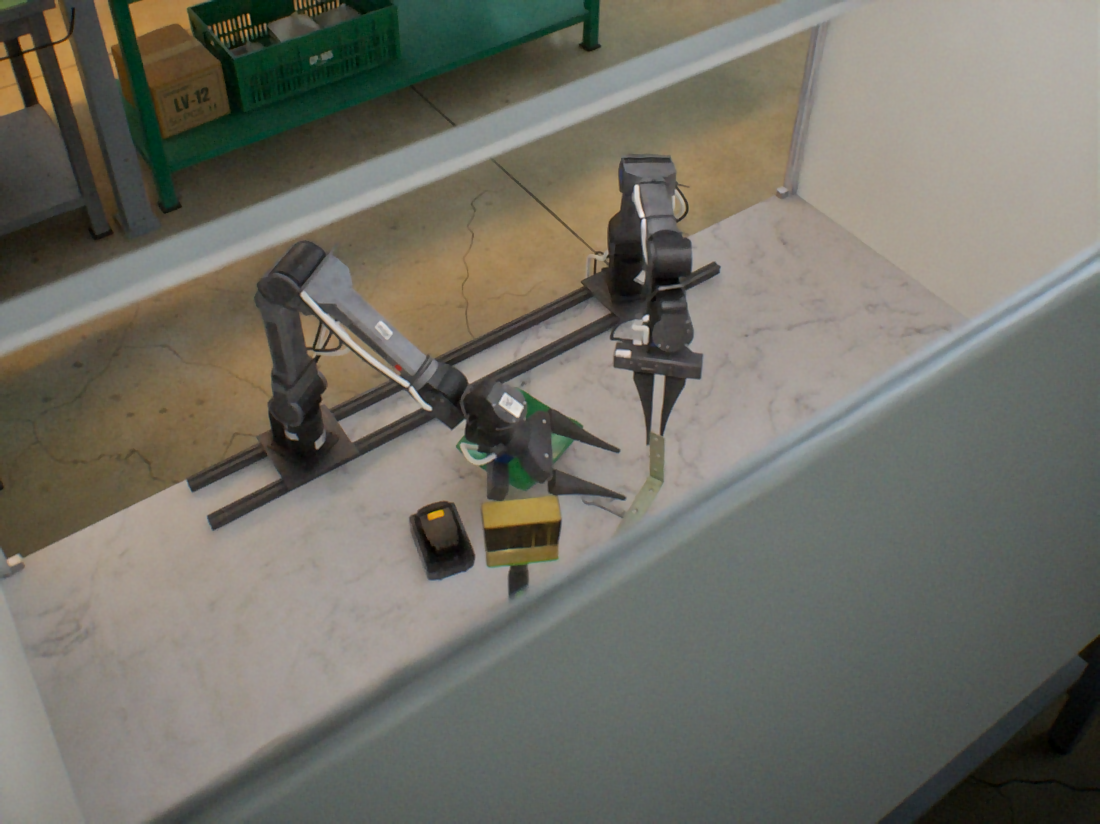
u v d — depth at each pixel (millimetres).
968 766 2054
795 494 727
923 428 794
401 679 605
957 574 1047
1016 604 1249
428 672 612
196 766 1525
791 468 708
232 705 1589
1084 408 993
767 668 880
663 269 1590
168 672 1628
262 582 1738
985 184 2007
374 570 1752
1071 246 1901
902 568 941
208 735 1557
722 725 892
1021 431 926
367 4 4085
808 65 2252
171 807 555
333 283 1624
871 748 1223
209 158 3644
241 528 1813
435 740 623
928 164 2103
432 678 605
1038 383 885
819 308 2184
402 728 594
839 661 981
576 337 2102
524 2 4340
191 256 842
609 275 2216
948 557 1000
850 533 824
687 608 726
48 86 3207
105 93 3273
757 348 2104
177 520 1826
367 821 629
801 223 2378
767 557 757
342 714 591
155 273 828
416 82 3974
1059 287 831
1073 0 1736
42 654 1651
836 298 2204
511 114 980
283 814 571
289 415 1801
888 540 882
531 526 1524
